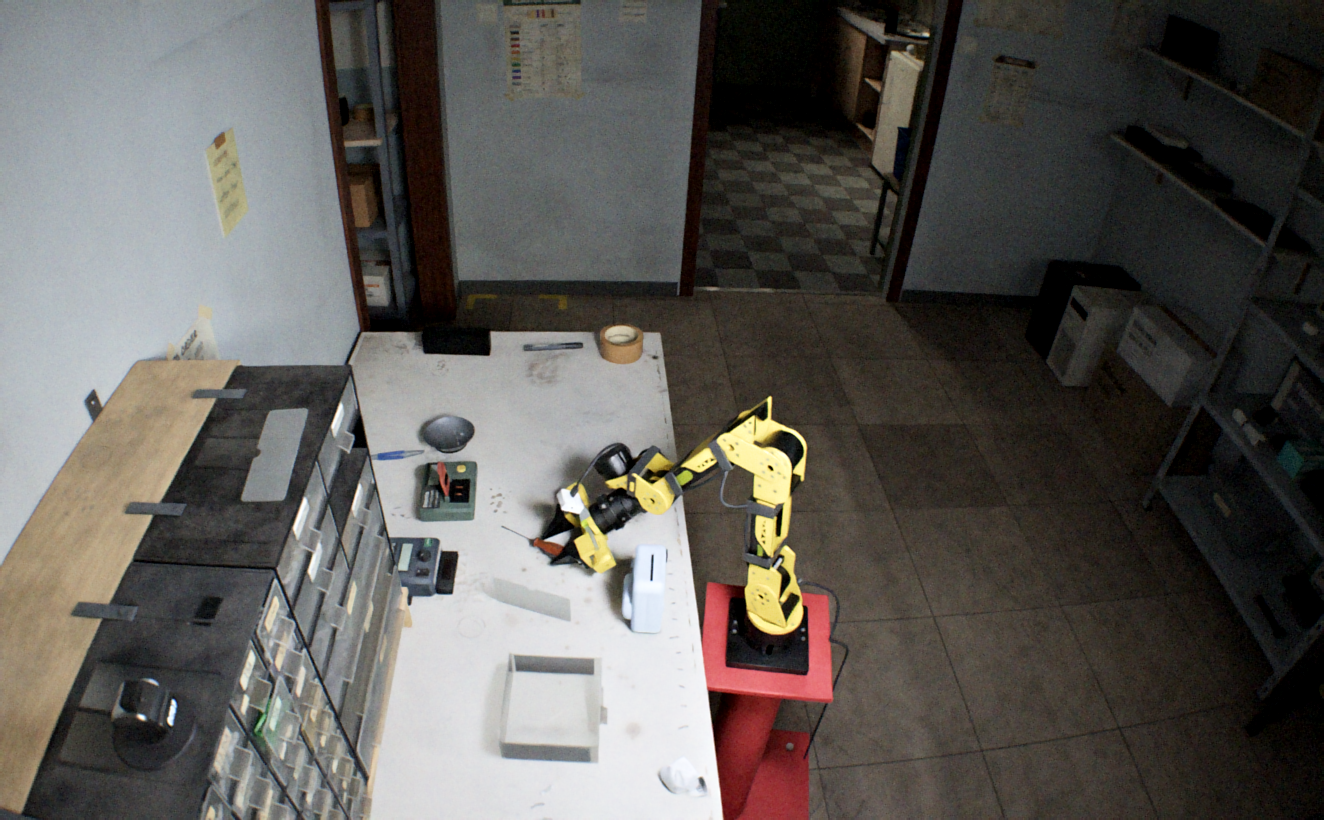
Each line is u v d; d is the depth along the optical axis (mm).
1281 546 2242
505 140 3137
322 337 1655
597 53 2939
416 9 2570
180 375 874
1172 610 2210
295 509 714
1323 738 1767
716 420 2903
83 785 467
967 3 2838
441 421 1598
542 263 3496
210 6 1009
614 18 2857
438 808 978
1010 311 3714
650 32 2898
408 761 1031
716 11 2845
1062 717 1917
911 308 3662
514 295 3567
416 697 1116
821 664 1292
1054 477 2720
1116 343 3052
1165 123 2925
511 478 1509
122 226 846
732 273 3831
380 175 3038
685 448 2769
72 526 668
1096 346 3061
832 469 2713
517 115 3075
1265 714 1762
